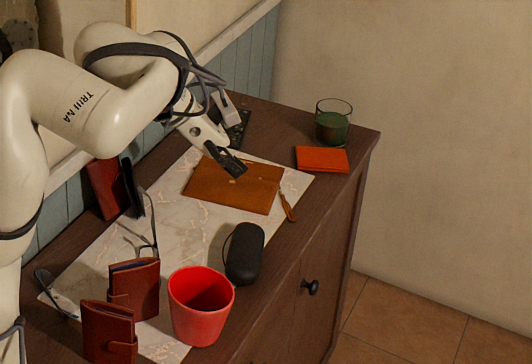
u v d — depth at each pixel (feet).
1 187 2.750
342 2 6.812
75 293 4.304
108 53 2.915
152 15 5.173
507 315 7.068
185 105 4.122
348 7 6.796
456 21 6.256
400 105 6.871
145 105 2.758
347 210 5.697
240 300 4.192
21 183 2.738
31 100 2.762
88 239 4.737
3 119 2.711
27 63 2.790
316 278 5.393
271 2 6.898
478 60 6.275
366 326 7.260
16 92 2.751
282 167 5.284
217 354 3.862
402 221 7.355
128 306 3.996
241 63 6.775
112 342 3.671
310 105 7.464
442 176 6.901
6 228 2.838
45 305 4.245
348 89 7.132
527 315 6.942
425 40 6.483
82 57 3.032
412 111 6.823
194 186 5.093
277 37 7.380
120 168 4.966
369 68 6.912
